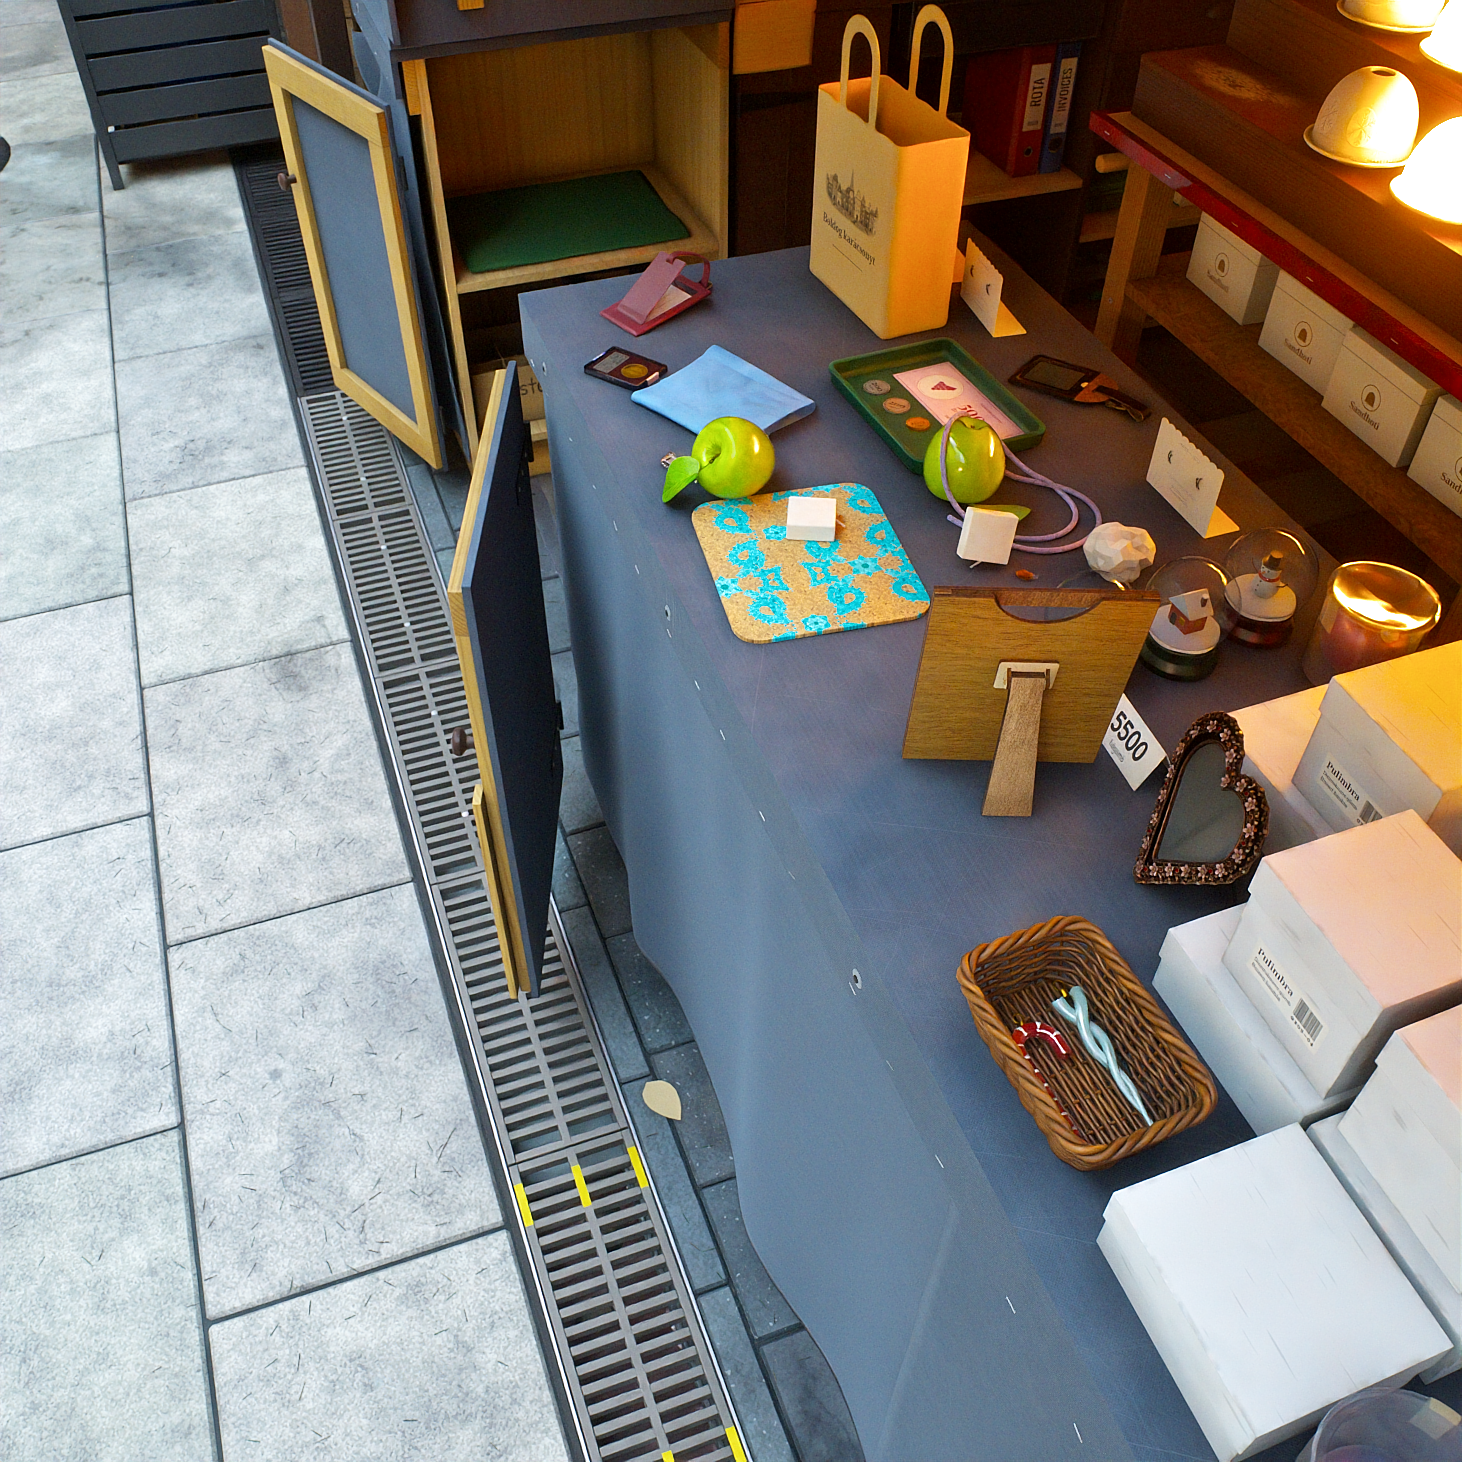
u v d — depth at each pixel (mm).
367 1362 1610
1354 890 780
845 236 1539
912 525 1292
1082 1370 759
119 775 2275
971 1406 1025
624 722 1671
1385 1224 746
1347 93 1327
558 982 1995
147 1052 1904
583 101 2760
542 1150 1808
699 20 2322
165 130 3821
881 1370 1293
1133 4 2607
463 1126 1831
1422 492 1408
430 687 2443
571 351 1511
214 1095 1859
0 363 3206
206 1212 1740
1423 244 1265
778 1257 1567
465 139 2728
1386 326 1283
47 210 3791
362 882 2120
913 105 1484
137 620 2554
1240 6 1569
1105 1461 759
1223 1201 756
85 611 2570
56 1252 1698
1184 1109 832
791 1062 1294
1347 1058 767
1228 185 1493
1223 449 1780
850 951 986
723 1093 1726
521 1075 1901
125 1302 1656
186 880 2119
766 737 1094
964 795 1052
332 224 2625
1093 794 1053
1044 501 1321
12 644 2504
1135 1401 738
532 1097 1863
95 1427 1552
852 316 1571
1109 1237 783
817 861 1010
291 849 2165
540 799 1898
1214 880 907
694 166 2657
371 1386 1591
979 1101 868
